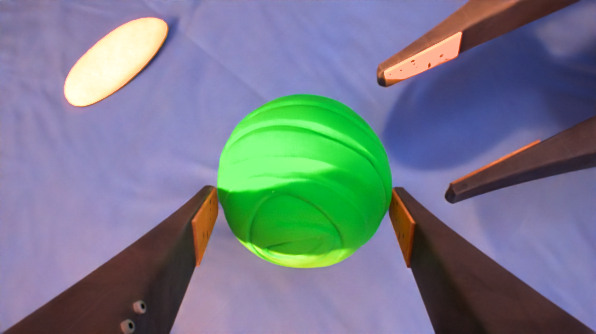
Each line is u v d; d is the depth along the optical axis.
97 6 0.312
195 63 0.289
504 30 0.181
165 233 0.121
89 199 0.251
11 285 0.231
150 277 0.099
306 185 0.133
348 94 0.277
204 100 0.277
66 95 0.272
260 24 0.302
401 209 0.146
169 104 0.277
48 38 0.301
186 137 0.267
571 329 0.080
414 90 0.278
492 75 0.282
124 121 0.272
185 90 0.281
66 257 0.237
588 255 0.233
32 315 0.083
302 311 0.224
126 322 0.082
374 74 0.283
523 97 0.275
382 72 0.172
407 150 0.261
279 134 0.138
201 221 0.139
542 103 0.273
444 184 0.251
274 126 0.141
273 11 0.307
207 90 0.280
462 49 0.181
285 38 0.297
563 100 0.273
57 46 0.298
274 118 0.143
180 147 0.264
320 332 0.220
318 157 0.134
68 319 0.082
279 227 0.138
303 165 0.134
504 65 0.285
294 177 0.134
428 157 0.259
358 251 0.236
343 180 0.137
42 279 0.233
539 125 0.266
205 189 0.159
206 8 0.309
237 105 0.275
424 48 0.170
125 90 0.282
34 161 0.262
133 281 0.096
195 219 0.133
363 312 0.223
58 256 0.238
